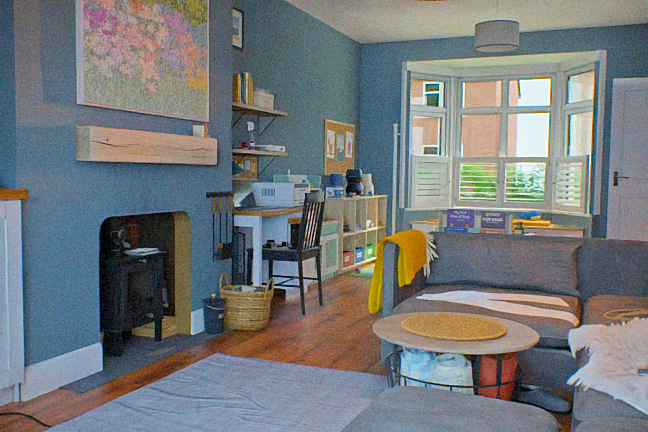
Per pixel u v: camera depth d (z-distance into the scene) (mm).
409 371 2243
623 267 3374
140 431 2501
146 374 3220
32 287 2863
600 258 3414
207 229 4142
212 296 4227
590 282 3440
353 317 4567
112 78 3228
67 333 3065
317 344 3830
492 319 2531
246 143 5203
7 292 2692
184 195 3896
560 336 2644
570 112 7395
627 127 6593
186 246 3988
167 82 3640
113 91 3238
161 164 3678
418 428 1509
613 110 6619
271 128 5770
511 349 2103
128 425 2559
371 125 7837
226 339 3918
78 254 3111
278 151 5397
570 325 2693
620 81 6580
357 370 3331
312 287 5757
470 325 2391
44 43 2872
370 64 7799
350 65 7532
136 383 3081
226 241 4293
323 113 6847
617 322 2685
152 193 3613
